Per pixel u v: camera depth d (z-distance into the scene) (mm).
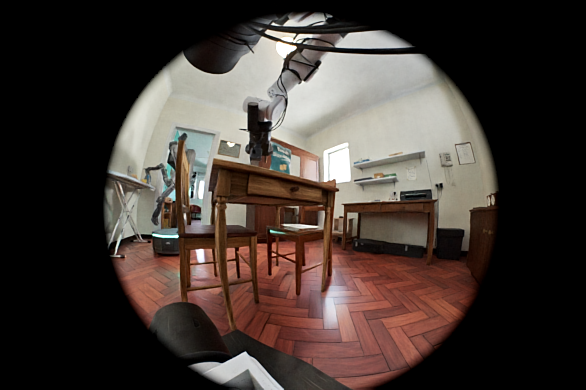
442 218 1192
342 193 2616
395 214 1762
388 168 1865
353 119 2379
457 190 1035
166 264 783
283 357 203
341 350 316
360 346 320
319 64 314
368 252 1678
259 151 422
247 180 474
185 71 1041
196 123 1768
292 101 2177
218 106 2001
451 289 487
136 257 689
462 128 878
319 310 585
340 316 523
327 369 241
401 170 1689
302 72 329
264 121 372
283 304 633
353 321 474
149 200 1326
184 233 418
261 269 1115
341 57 1141
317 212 2982
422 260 1098
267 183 516
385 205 1421
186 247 412
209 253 1321
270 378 88
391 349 270
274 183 538
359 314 519
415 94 1308
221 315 456
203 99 1748
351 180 2455
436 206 1268
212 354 98
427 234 1293
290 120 2831
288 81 330
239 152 2386
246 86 1685
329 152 3101
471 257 541
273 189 535
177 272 725
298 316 535
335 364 257
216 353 103
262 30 97
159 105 1154
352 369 228
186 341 92
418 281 714
